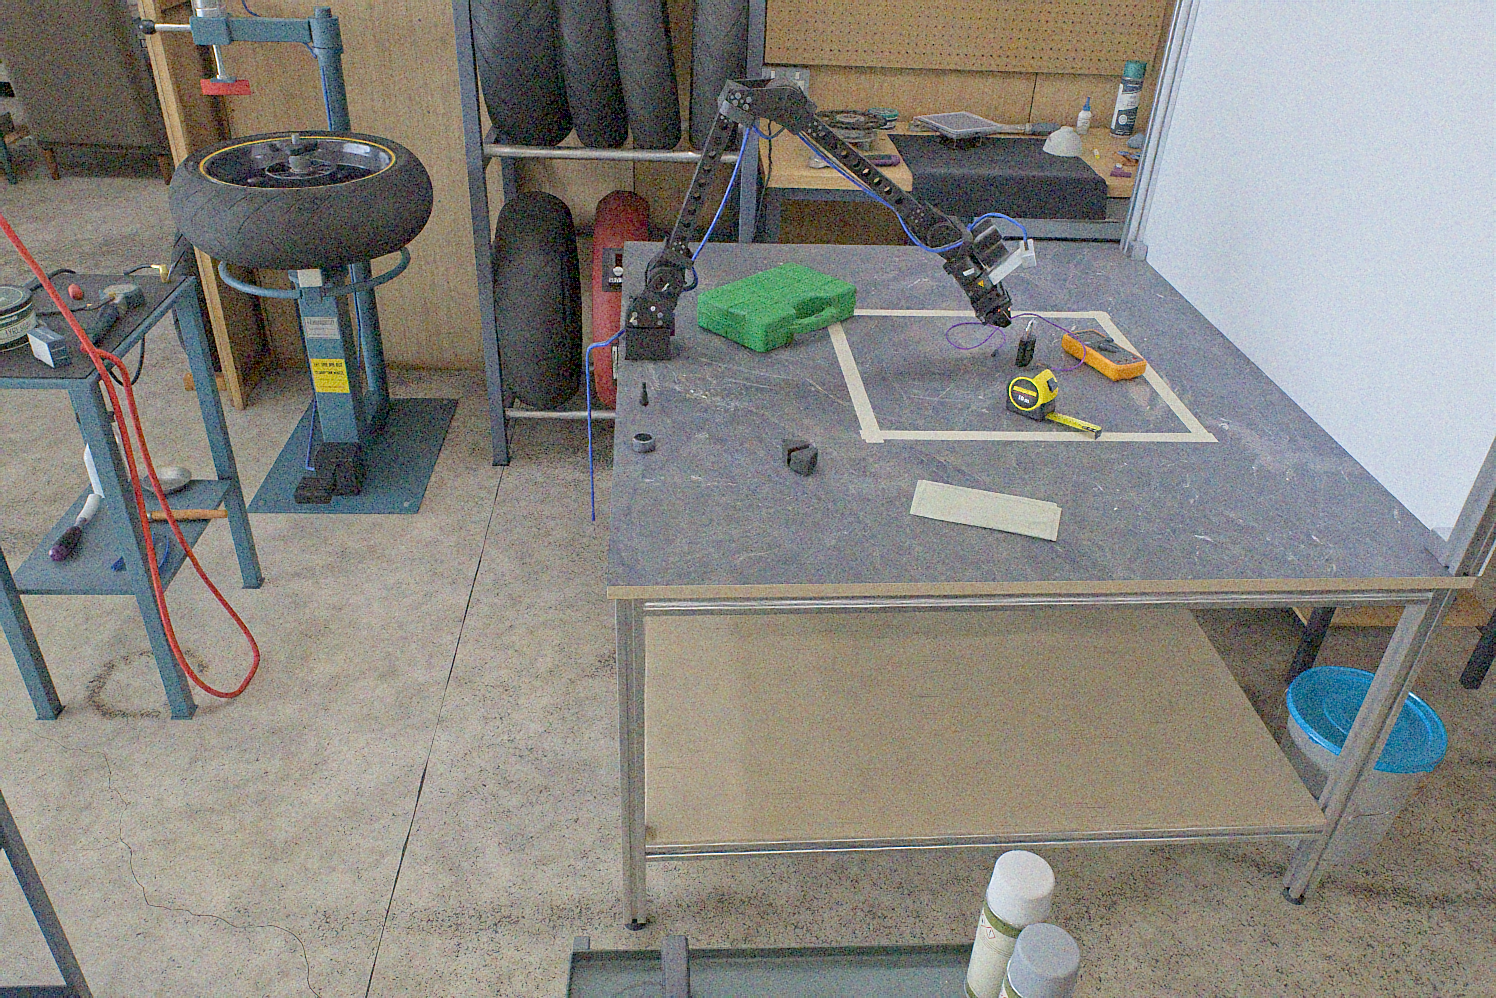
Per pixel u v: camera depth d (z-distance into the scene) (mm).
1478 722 2539
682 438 1921
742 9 2652
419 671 2528
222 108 3309
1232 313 2374
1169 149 2658
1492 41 1639
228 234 2553
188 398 3567
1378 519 1797
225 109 3318
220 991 1847
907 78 3372
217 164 2776
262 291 2707
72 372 1963
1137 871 2139
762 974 1246
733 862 2115
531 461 3330
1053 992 1044
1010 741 2094
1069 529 1732
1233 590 1650
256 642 2587
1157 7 3285
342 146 2948
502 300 2999
